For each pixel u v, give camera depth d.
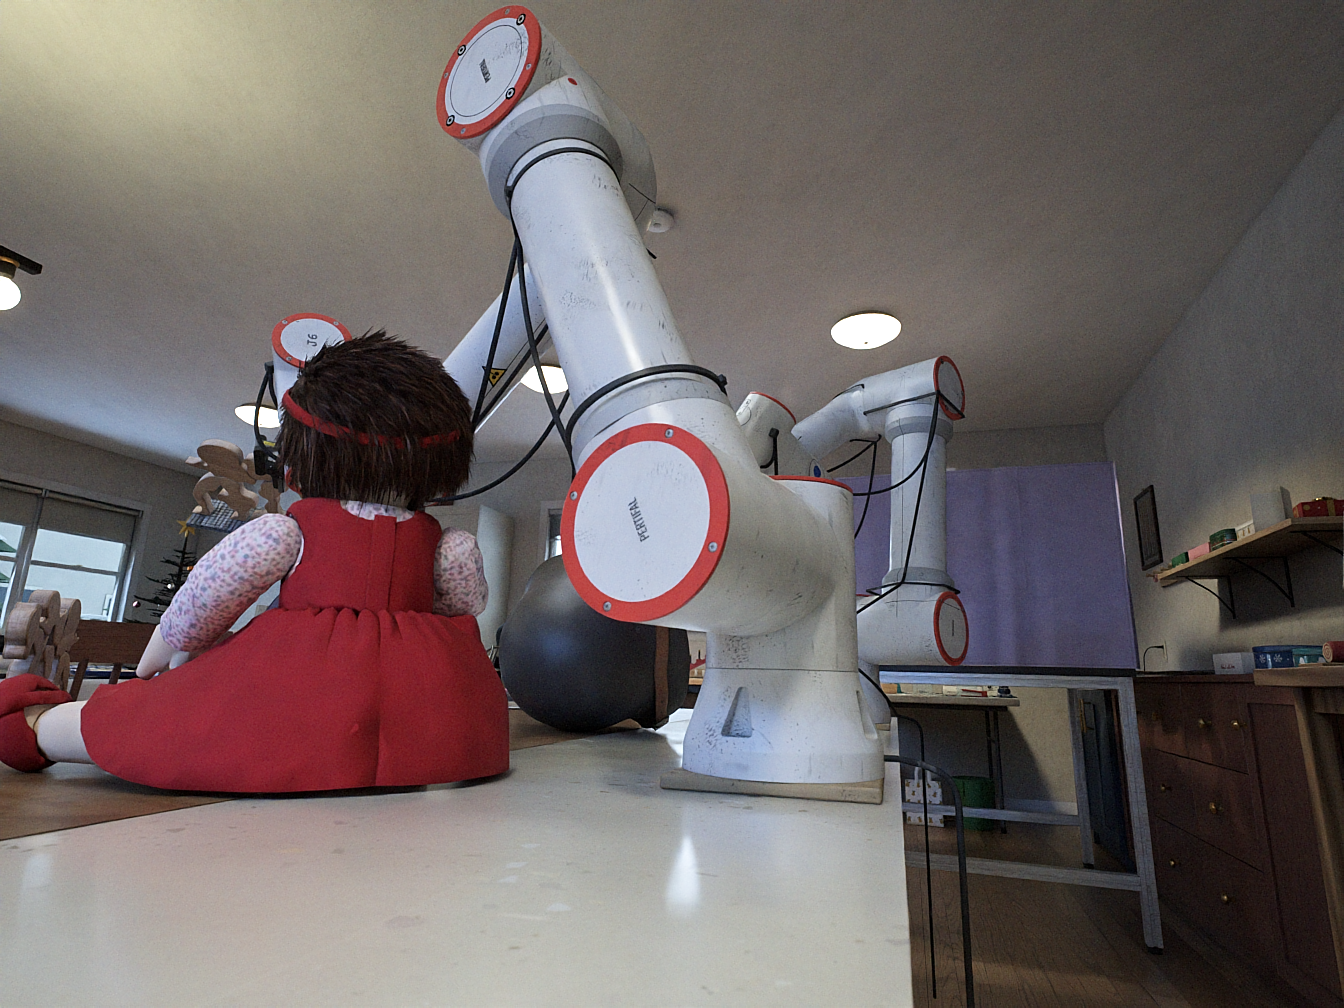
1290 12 2.013
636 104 2.404
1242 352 3.055
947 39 2.128
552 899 0.252
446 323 3.959
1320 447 2.525
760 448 1.009
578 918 0.233
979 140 2.519
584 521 0.449
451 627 0.544
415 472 0.544
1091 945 2.406
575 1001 0.174
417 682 0.486
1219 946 2.432
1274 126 2.419
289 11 2.098
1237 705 2.170
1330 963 1.756
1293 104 2.327
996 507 2.780
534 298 0.770
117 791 0.432
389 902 0.244
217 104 2.455
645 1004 0.174
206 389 5.011
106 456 6.525
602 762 0.651
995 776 4.843
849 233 3.062
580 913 0.238
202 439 6.133
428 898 0.250
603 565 0.434
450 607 0.584
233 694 0.447
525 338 0.787
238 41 2.204
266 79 2.344
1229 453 3.217
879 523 2.908
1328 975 1.767
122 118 2.531
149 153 2.701
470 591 0.585
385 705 0.466
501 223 3.062
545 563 1.098
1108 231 2.999
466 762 0.490
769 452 1.019
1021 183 2.728
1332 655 1.543
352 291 3.650
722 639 0.545
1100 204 2.834
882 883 0.284
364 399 0.506
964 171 2.673
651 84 2.321
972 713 4.969
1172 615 3.987
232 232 3.181
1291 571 2.750
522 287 0.604
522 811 0.411
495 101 0.591
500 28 0.609
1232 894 2.264
